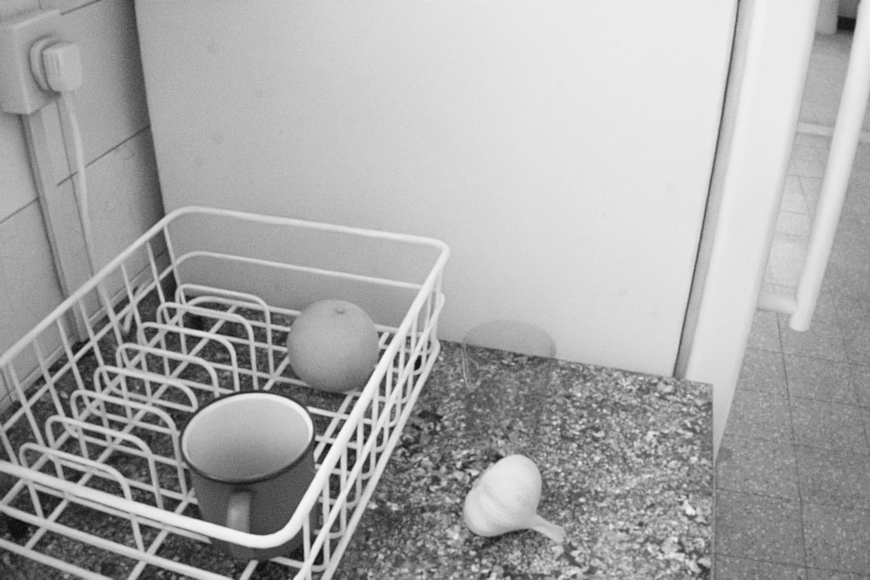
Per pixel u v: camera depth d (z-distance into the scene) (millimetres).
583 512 588
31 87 610
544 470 627
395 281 728
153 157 867
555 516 585
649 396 706
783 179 644
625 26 616
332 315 641
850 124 635
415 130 709
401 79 689
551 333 777
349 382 642
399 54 678
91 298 795
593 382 723
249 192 789
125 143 813
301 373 640
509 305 774
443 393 708
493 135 692
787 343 2290
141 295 703
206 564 539
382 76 692
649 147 660
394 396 590
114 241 820
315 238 795
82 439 568
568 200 704
